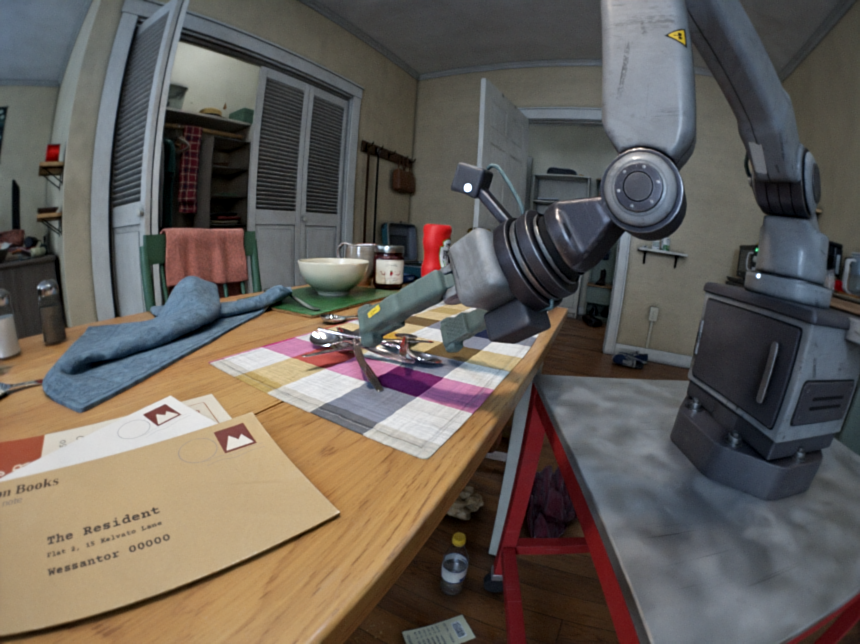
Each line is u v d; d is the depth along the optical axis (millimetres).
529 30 2096
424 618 664
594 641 563
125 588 75
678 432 375
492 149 2283
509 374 346
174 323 349
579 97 2527
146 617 71
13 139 1448
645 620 157
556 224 193
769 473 243
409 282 2870
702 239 2299
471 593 743
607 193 171
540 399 562
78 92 813
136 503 118
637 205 158
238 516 132
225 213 2053
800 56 1095
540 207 4468
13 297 909
